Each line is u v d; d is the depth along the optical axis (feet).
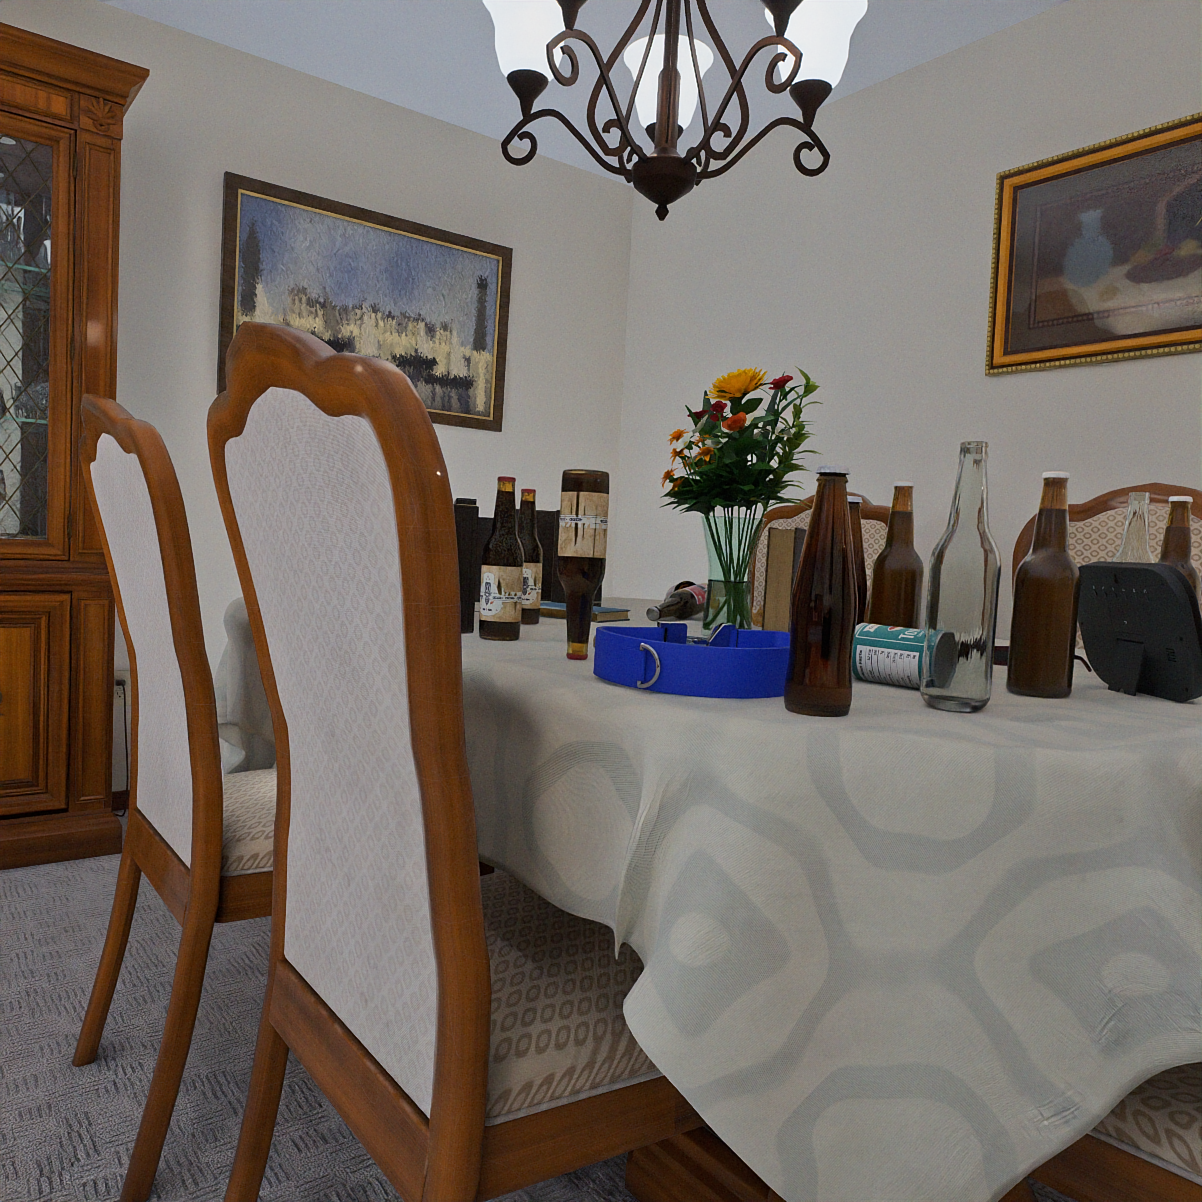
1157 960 2.266
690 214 12.215
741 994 2.336
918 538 9.510
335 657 2.788
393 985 2.742
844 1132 2.409
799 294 10.755
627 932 2.622
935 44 9.124
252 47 9.860
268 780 5.293
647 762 2.515
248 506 3.169
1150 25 7.776
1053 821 2.277
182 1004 4.202
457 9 8.950
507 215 11.994
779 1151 2.396
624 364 13.299
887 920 2.367
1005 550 8.771
